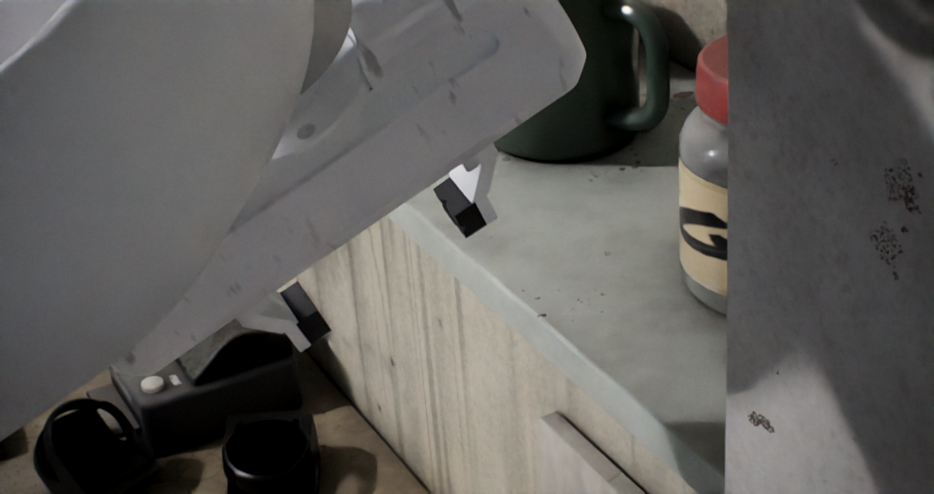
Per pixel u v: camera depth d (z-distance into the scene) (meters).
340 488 1.492
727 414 0.491
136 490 1.477
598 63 0.771
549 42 0.570
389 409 1.522
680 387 0.619
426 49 0.544
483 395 1.302
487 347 1.266
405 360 1.443
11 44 0.367
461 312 1.294
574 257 0.712
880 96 0.384
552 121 0.782
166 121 0.339
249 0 0.367
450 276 1.293
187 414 1.546
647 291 0.683
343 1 0.511
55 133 0.317
